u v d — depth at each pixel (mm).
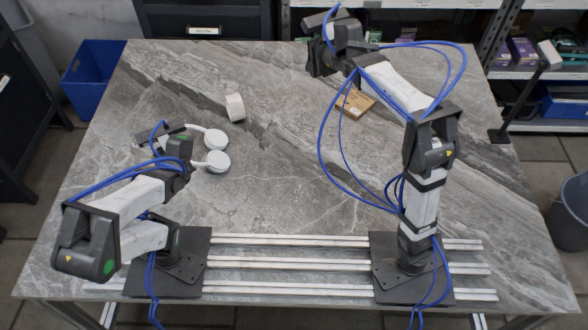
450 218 1156
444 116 714
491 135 1333
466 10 2074
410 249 926
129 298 1020
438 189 822
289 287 1007
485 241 1112
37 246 1109
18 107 1894
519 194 1205
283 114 1413
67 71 2202
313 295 996
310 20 956
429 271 1014
